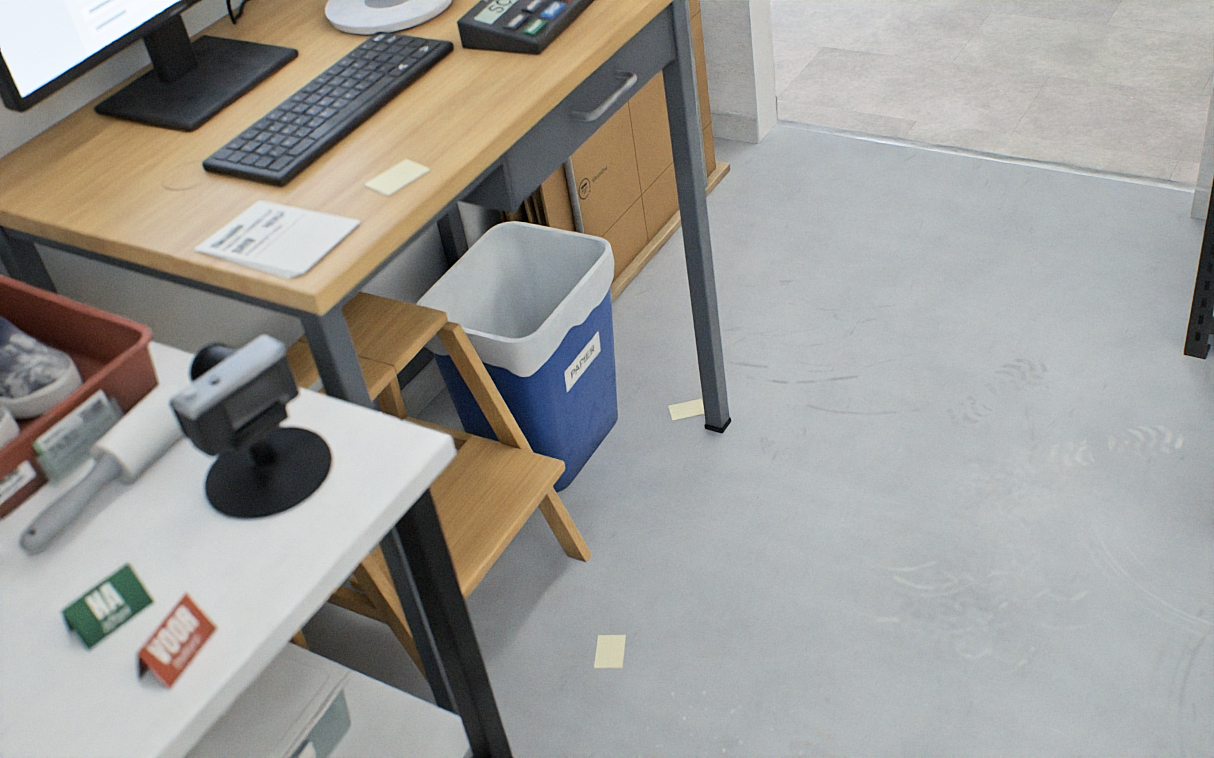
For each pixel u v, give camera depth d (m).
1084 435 2.365
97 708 1.142
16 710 1.153
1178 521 2.187
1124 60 3.345
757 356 2.653
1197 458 2.287
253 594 1.220
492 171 1.678
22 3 1.554
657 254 2.970
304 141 1.627
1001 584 2.136
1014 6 3.646
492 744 1.642
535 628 2.196
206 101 1.757
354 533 1.263
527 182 1.750
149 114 1.750
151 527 1.308
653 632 2.156
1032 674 1.999
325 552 1.249
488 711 1.614
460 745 1.673
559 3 1.814
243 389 1.258
